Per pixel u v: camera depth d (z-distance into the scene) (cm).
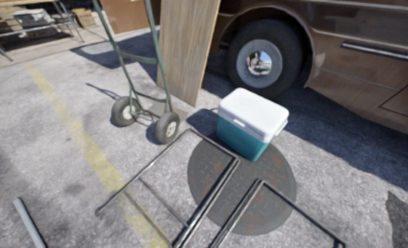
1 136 113.3
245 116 79.7
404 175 91.2
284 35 95.6
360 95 85.7
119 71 182.7
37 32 263.9
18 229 73.1
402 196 82.9
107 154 102.1
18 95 149.3
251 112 81.9
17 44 247.7
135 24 139.8
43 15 257.3
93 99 144.4
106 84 162.7
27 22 251.0
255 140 81.5
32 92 152.8
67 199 82.5
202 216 75.5
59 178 90.7
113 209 79.0
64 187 86.9
